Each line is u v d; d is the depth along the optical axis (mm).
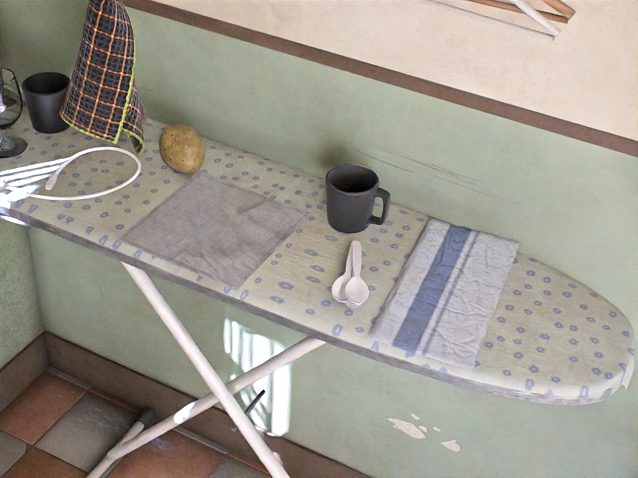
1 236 2101
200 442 2266
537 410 1737
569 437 1736
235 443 2223
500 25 1257
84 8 1733
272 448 2166
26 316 2280
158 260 1429
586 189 1450
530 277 1439
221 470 2202
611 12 1290
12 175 1572
